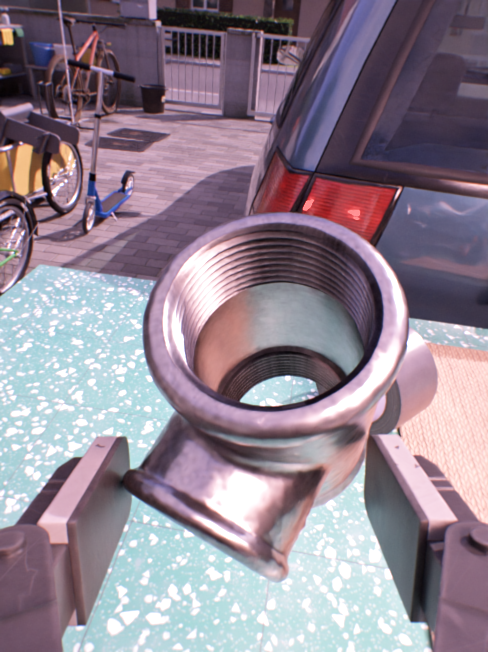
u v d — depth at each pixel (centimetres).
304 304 12.8
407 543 8.9
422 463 11.0
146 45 632.9
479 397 55.3
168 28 623.0
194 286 10.3
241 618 33.3
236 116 664.8
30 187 284.7
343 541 38.9
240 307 12.7
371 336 8.9
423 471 9.9
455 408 53.3
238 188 394.4
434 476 10.4
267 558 9.4
